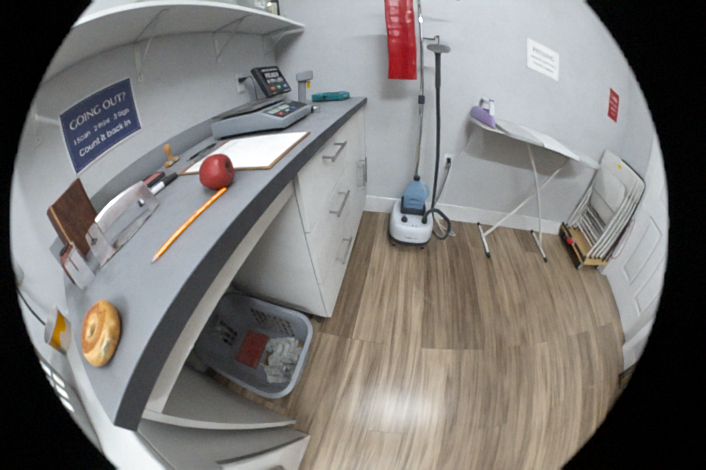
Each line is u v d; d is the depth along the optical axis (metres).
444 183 1.332
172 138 0.587
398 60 0.811
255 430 0.379
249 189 0.321
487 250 1.256
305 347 0.694
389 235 1.372
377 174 1.529
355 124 1.026
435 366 0.776
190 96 0.622
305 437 0.498
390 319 1.018
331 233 0.813
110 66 0.212
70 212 0.170
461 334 0.876
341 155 0.830
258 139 0.541
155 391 0.129
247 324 0.997
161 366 0.128
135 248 0.228
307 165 0.526
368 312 1.065
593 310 0.588
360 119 1.144
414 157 1.362
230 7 0.392
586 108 0.534
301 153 0.436
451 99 1.028
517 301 0.926
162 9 0.187
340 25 0.890
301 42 1.008
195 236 0.240
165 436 0.101
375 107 1.214
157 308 0.152
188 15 0.308
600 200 0.688
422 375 0.755
